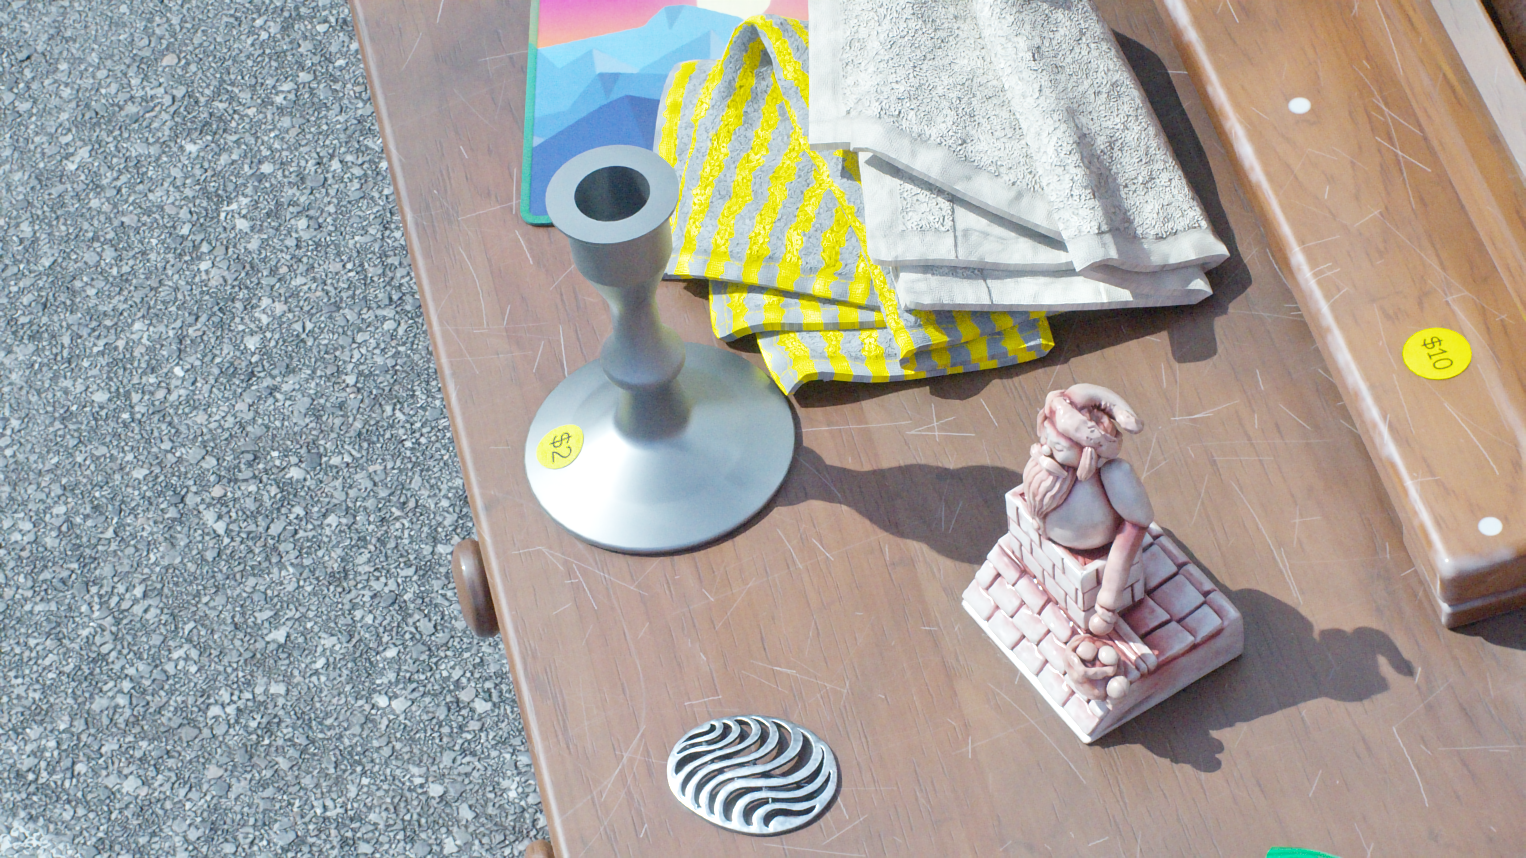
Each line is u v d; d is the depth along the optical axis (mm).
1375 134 1473
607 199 1383
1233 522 1416
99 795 2442
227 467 2588
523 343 1496
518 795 2414
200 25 2834
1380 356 1410
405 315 2653
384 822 2411
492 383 1486
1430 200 1451
